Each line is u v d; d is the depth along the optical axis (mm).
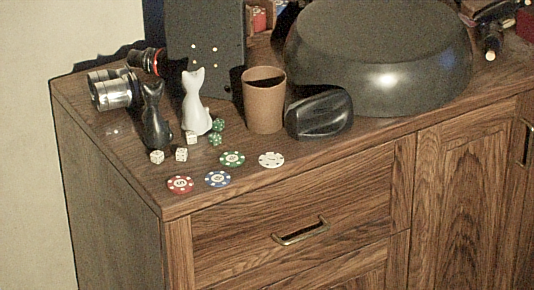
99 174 1894
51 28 1960
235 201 1736
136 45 2067
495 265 2175
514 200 2102
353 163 1831
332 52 1861
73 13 1968
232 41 1842
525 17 2038
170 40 1884
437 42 1879
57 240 2191
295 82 1918
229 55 1859
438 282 2107
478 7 2092
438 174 1965
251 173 1736
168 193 1698
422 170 1927
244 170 1743
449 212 2023
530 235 2183
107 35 2025
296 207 1822
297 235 1855
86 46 2014
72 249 2221
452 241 2069
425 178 1941
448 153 1944
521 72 1965
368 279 1997
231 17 1817
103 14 2000
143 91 1749
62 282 2248
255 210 1768
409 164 1902
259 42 2073
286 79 1959
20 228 2132
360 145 1819
